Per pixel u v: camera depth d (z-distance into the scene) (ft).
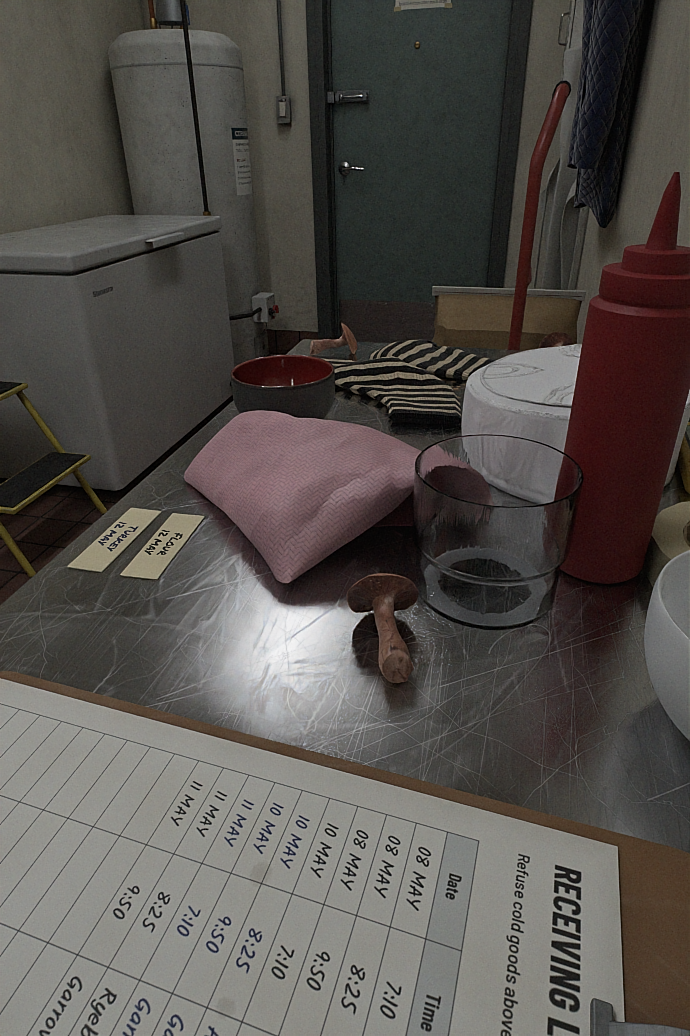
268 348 12.854
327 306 12.095
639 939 0.665
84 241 7.038
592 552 1.177
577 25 8.051
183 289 8.510
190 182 9.596
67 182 9.229
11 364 7.063
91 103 9.542
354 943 0.663
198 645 1.087
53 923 0.685
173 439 8.690
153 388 8.053
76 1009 0.616
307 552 1.209
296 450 1.372
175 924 0.682
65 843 0.763
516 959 0.647
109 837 0.769
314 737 0.915
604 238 6.048
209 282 9.208
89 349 6.768
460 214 11.091
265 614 1.155
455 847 0.750
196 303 8.900
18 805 0.809
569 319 5.934
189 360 8.884
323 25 9.993
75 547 1.360
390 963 0.646
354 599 1.104
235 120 9.634
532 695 0.976
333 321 12.416
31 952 0.661
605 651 1.056
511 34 9.419
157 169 9.536
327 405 1.787
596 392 1.056
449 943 0.661
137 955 0.656
